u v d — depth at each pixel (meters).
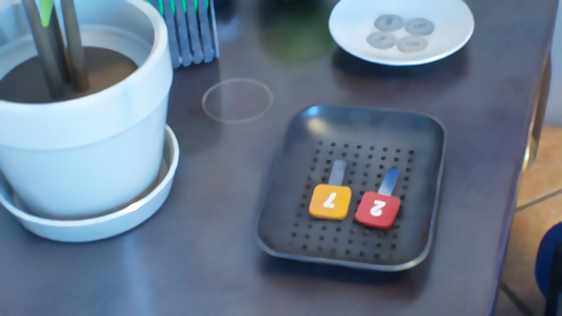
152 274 0.645
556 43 1.846
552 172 1.874
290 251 0.644
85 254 0.660
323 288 0.630
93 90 0.650
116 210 0.666
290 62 0.804
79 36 0.625
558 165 1.887
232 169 0.714
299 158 0.709
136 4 0.662
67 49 0.633
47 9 0.515
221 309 0.621
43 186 0.636
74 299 0.633
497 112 0.747
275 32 0.835
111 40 0.689
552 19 0.833
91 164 0.622
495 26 0.826
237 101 0.770
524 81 0.772
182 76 0.797
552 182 1.854
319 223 0.667
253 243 0.660
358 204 0.678
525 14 0.837
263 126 0.747
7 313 0.627
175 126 0.752
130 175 0.649
